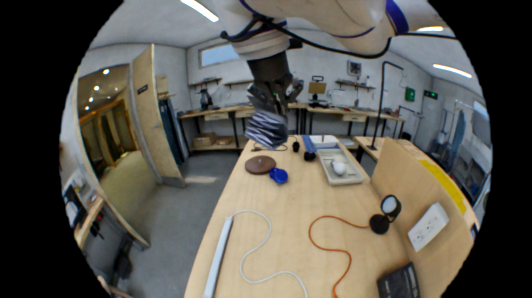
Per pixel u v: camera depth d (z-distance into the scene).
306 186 0.520
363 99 2.368
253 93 0.288
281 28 0.120
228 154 2.587
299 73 2.242
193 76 2.251
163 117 1.424
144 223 1.033
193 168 2.179
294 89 0.257
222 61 2.154
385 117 1.860
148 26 0.498
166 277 0.575
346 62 2.020
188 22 0.926
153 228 1.018
